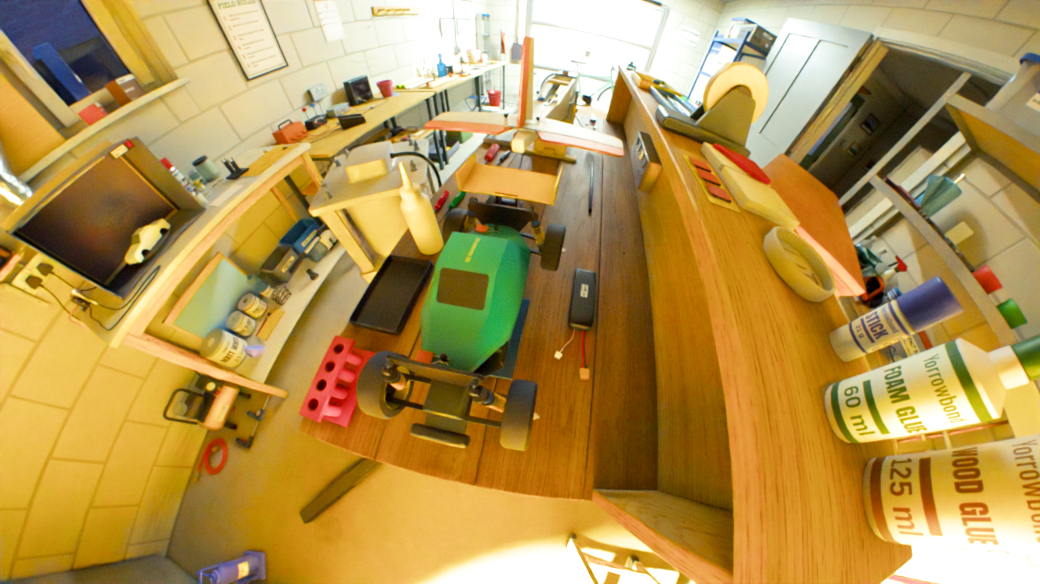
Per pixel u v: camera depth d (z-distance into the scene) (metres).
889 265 0.692
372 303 0.385
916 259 0.603
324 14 0.711
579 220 0.593
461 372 0.196
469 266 0.240
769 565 0.057
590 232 0.576
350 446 0.272
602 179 0.735
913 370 0.056
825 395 0.098
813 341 0.117
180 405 0.501
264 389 0.791
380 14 1.052
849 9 0.595
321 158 0.908
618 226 0.610
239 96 0.550
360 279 1.368
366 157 0.623
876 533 0.060
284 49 0.634
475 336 0.240
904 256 0.659
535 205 0.597
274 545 0.583
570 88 0.555
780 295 0.131
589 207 0.617
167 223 0.359
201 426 0.593
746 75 0.194
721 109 0.232
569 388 0.380
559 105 0.489
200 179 0.509
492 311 0.250
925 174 0.512
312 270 1.121
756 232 0.167
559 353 0.399
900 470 0.060
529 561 0.837
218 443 0.682
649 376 0.413
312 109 0.993
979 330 0.352
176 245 0.376
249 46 0.464
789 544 0.060
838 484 0.074
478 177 0.333
